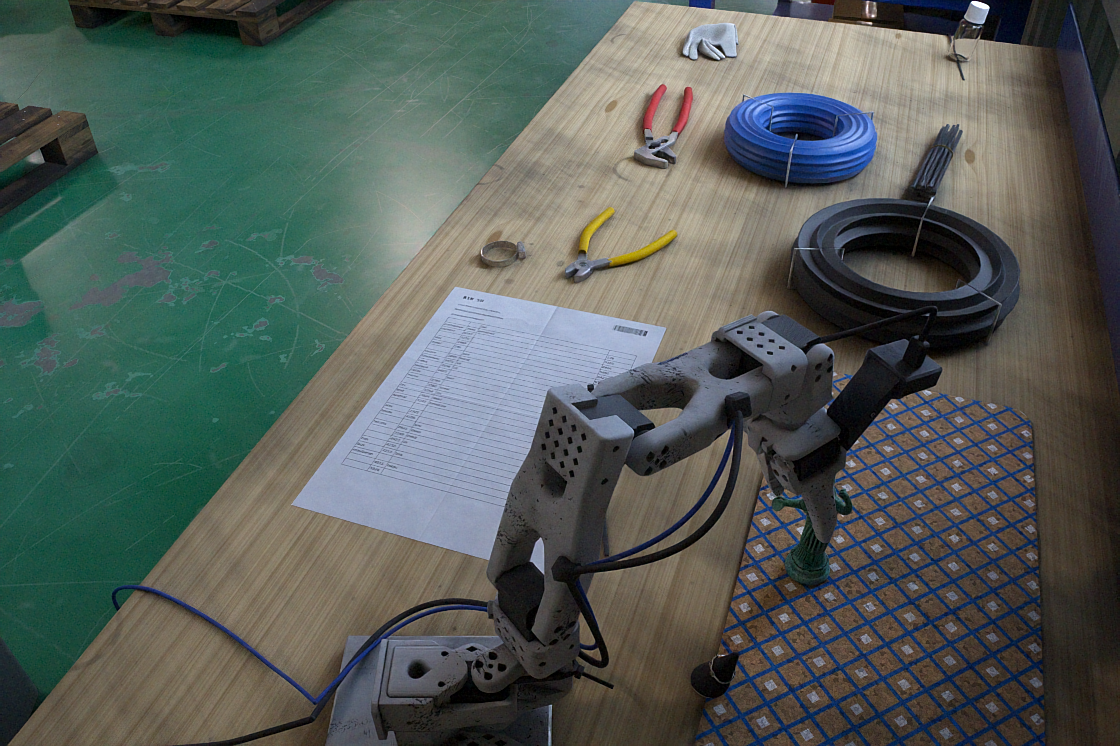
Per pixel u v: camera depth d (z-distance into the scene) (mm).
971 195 1160
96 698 641
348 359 928
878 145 1268
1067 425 837
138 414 2095
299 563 732
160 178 2964
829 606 688
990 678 638
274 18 3873
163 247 2642
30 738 617
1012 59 1505
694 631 678
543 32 3895
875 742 605
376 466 812
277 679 652
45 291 2483
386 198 2831
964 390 877
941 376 893
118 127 3269
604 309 985
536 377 901
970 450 810
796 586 703
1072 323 954
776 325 566
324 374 910
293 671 657
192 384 2173
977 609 683
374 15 4101
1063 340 933
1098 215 1068
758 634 671
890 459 804
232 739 608
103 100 3458
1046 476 789
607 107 1373
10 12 4299
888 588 699
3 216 2802
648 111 1329
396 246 2620
